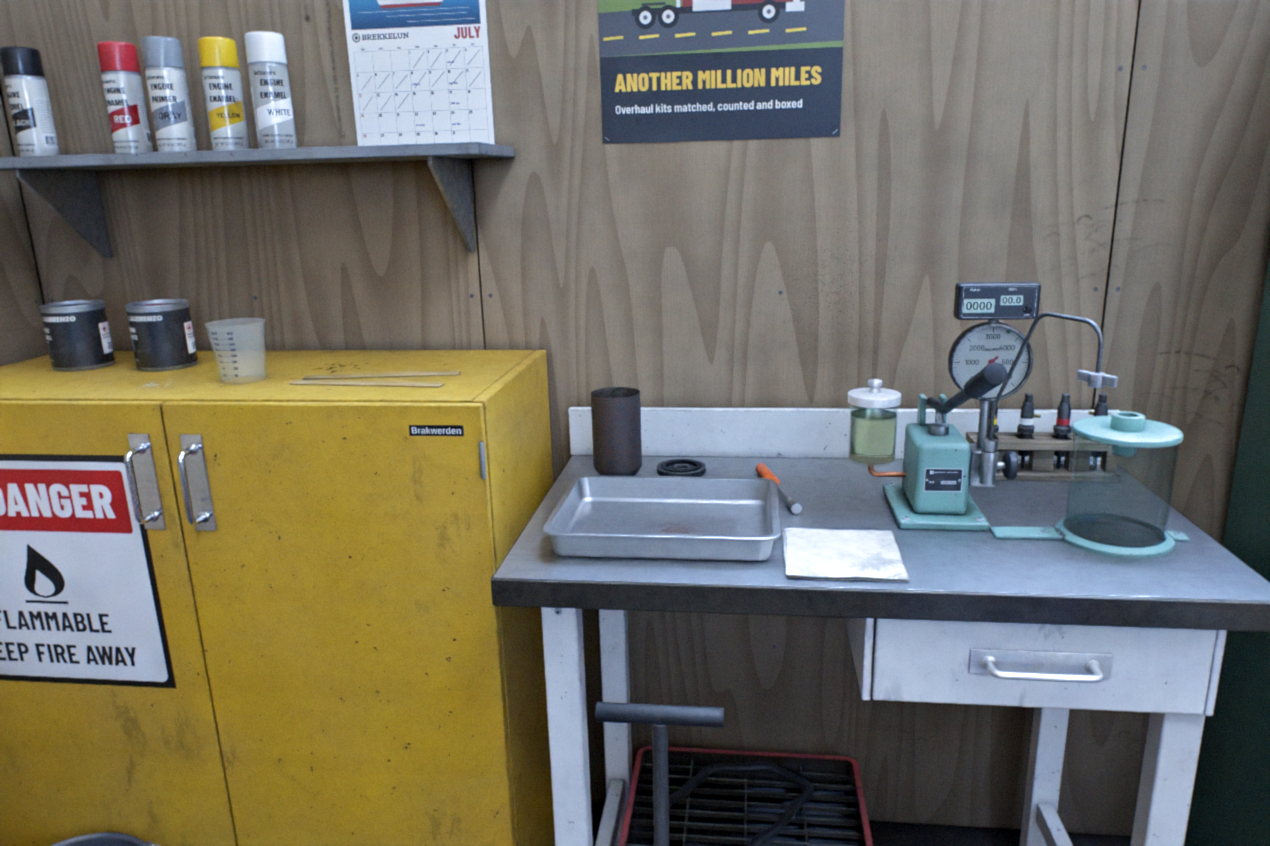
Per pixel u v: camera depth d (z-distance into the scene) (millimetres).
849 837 1762
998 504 1521
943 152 1653
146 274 1909
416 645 1525
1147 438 1275
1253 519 1658
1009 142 1635
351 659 1549
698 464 1733
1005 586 1219
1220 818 1764
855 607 1232
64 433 1496
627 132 1710
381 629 1525
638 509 1529
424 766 1591
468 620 1500
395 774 1603
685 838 1766
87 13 1774
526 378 1671
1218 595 1177
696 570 1294
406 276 1841
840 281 1738
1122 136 1609
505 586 1288
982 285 1344
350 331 1888
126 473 1457
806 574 1254
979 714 1952
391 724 1575
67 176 1778
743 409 1796
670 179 1725
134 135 1682
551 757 1418
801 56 1636
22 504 1543
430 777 1596
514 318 1837
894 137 1656
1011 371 1322
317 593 1521
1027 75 1601
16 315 1882
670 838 1770
